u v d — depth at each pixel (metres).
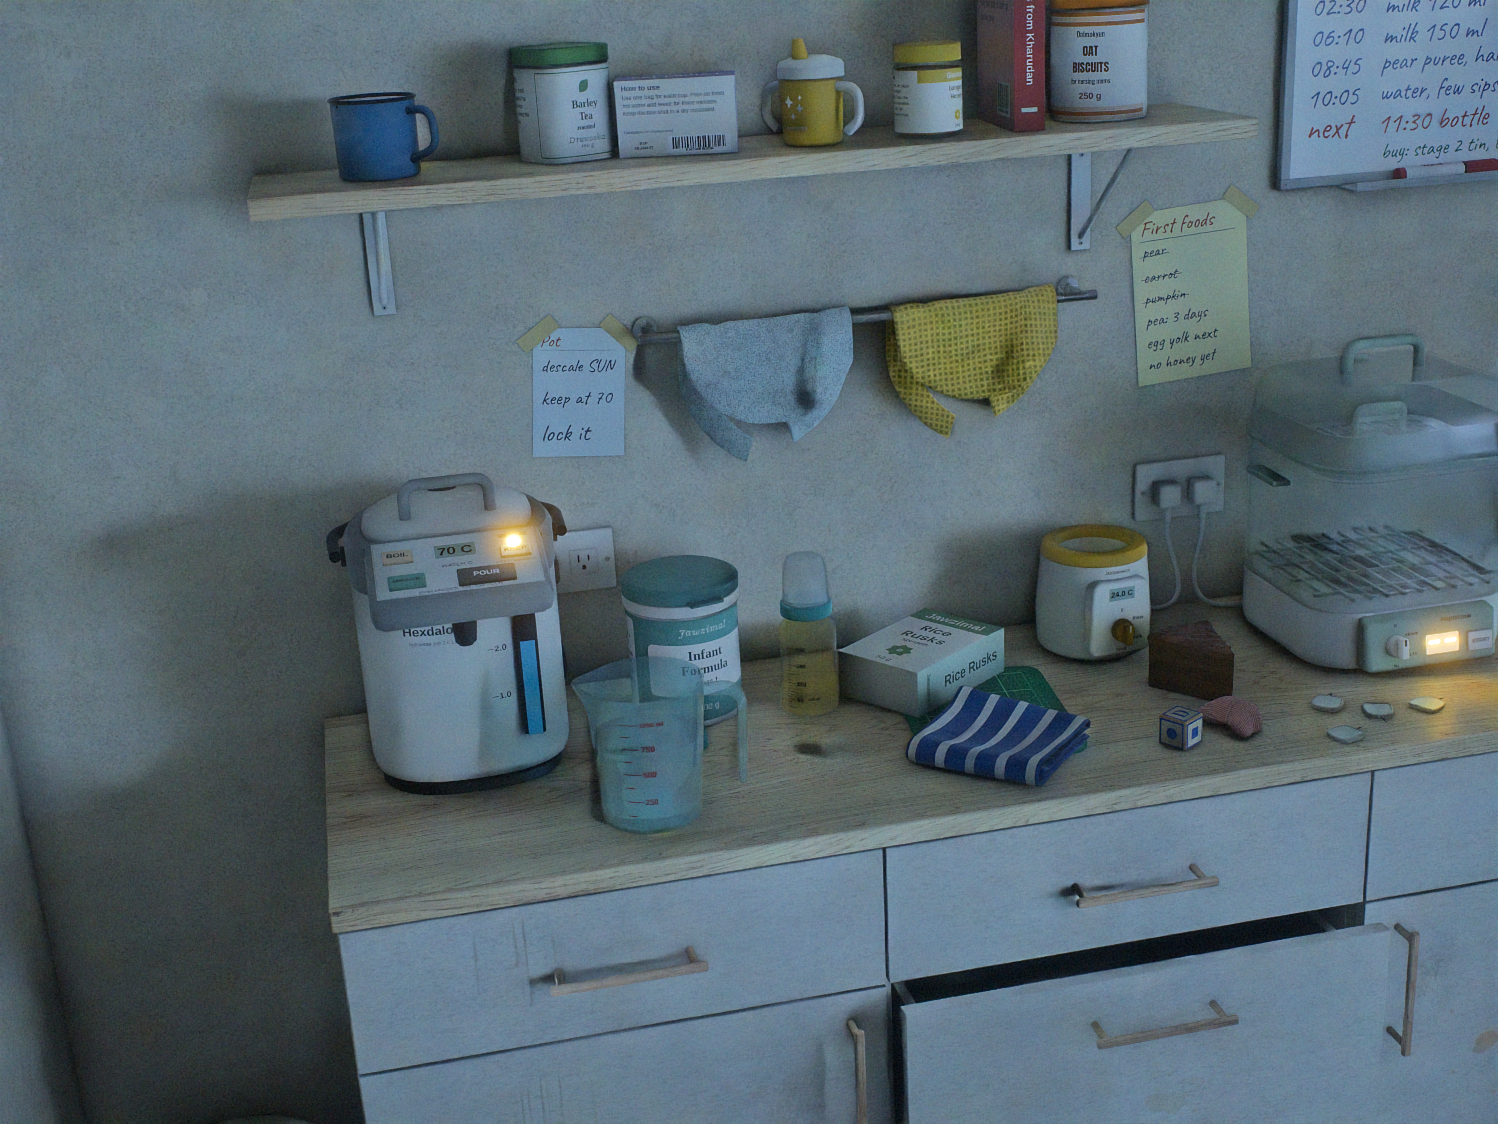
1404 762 1.915
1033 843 1.849
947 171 2.098
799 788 1.887
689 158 1.867
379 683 1.880
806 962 1.833
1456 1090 2.080
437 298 2.014
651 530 2.154
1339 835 1.931
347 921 1.703
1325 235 2.228
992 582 2.276
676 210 2.042
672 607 1.990
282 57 1.901
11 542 1.994
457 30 1.931
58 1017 2.143
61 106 1.869
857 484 2.194
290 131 1.925
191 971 2.200
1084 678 2.116
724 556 2.185
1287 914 1.949
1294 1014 1.922
